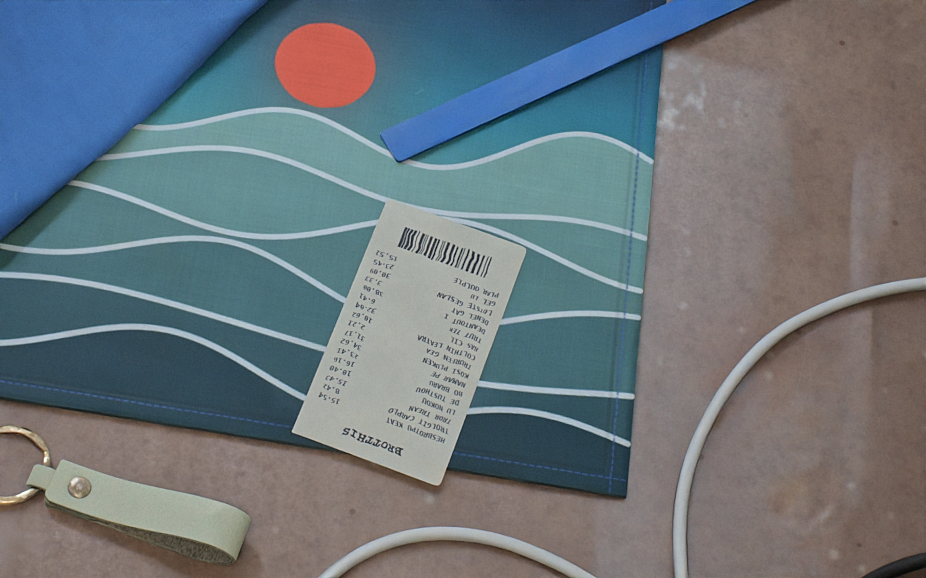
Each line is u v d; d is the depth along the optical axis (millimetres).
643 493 888
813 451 903
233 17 956
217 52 958
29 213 907
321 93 954
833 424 910
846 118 977
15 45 941
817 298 935
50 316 894
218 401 885
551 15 983
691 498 889
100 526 860
